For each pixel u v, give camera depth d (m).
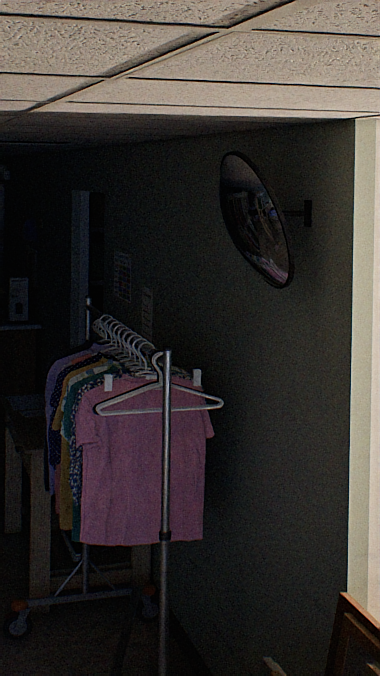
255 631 3.482
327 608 2.911
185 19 1.016
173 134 4.111
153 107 2.401
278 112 2.538
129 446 3.443
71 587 4.717
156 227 4.830
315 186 3.015
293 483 3.163
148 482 3.473
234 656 3.693
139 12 0.975
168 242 4.618
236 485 3.685
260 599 3.438
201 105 2.315
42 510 4.664
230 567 3.743
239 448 3.656
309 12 0.960
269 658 2.664
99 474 3.408
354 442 2.779
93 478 3.409
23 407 5.433
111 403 3.194
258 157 3.488
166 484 3.188
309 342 3.050
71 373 3.706
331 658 2.717
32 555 4.655
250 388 3.549
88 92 1.934
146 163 5.030
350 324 2.778
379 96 1.980
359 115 2.629
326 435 2.926
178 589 4.416
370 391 2.791
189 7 0.942
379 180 2.783
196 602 4.155
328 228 2.923
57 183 7.749
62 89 1.899
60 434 3.782
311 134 3.047
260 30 1.071
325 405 2.934
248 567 3.555
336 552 2.855
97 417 3.409
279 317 3.288
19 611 4.436
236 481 3.685
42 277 8.487
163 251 4.702
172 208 4.556
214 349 3.948
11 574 5.127
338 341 2.852
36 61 1.426
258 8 0.943
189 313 4.283
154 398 3.463
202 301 4.105
